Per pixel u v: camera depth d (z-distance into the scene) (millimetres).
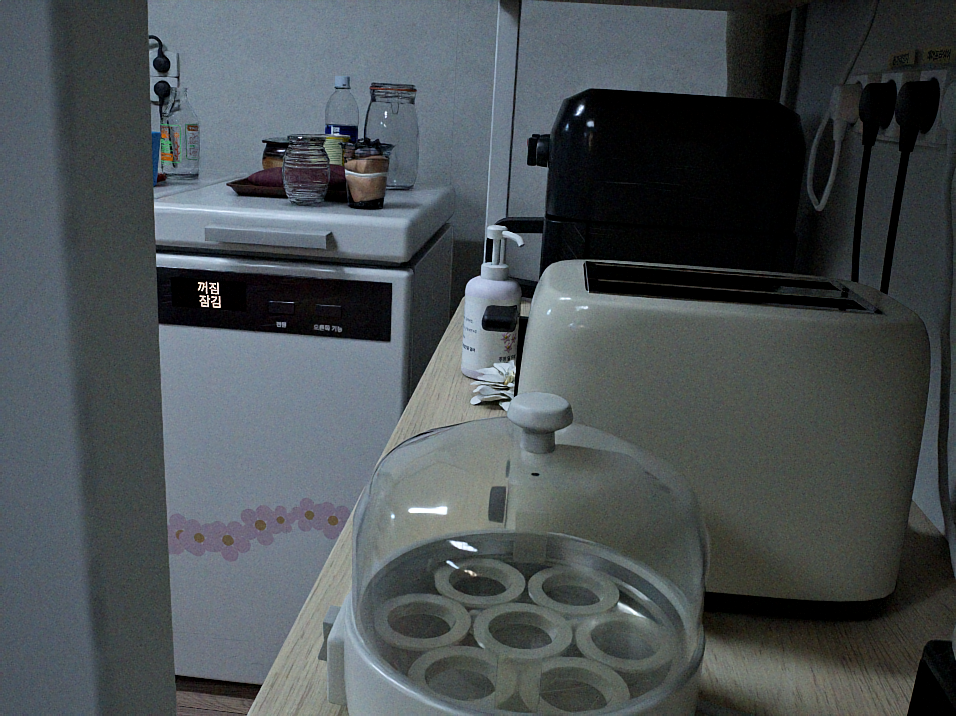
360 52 2131
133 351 158
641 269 623
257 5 2123
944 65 735
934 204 737
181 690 1785
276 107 2183
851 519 527
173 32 2157
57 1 127
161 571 177
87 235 139
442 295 1962
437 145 2173
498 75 1245
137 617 168
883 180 859
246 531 1657
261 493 1634
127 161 150
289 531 1649
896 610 567
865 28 868
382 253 1491
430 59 2121
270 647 1720
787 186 989
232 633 1719
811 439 516
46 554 151
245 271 1525
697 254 1007
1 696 160
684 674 388
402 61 2128
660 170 985
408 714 369
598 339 517
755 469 523
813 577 537
